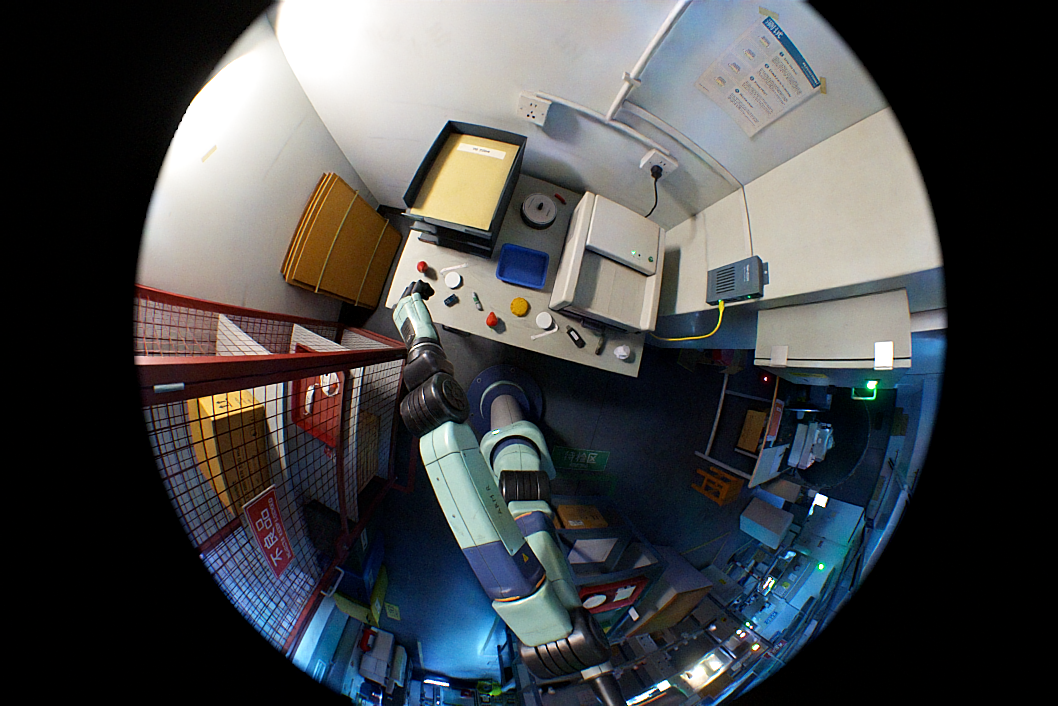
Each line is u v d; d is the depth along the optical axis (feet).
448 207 1.859
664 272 2.877
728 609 2.624
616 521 5.096
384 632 2.616
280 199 1.489
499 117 1.832
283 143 1.097
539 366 4.957
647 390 5.461
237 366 0.549
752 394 6.540
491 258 2.475
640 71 0.984
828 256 0.725
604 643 0.346
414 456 4.259
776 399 3.517
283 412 1.019
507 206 2.454
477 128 1.845
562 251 2.594
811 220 0.848
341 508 1.756
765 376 6.825
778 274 1.209
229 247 0.867
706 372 5.951
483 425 4.492
